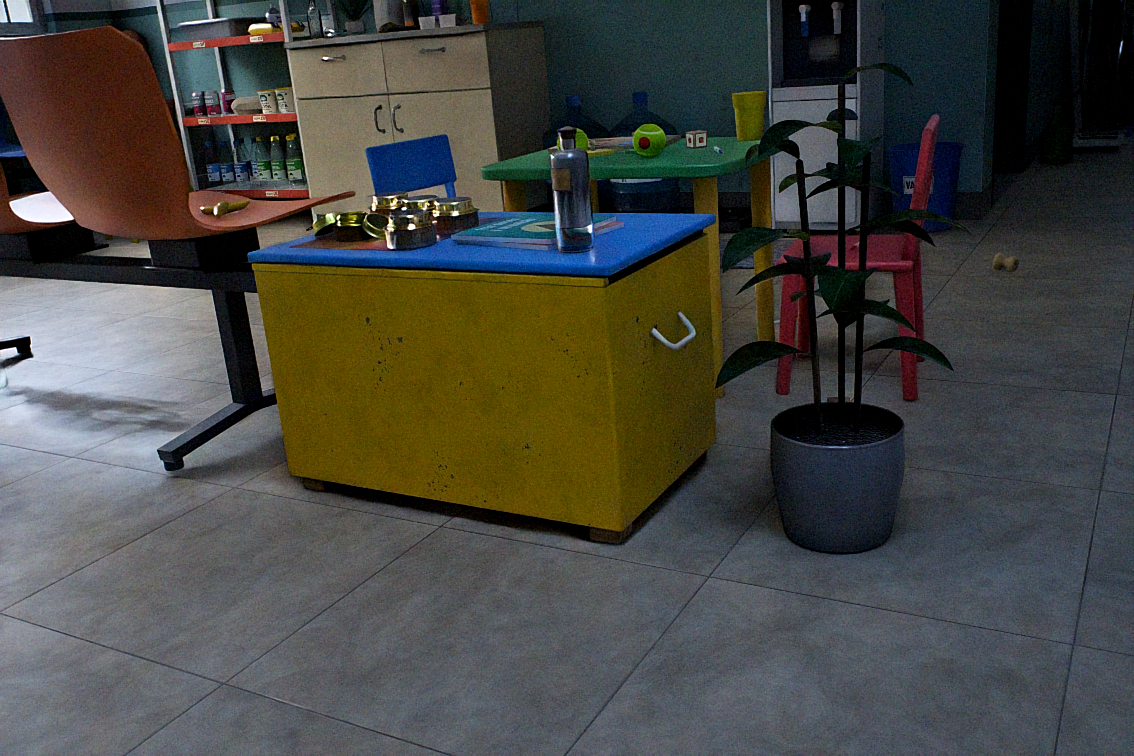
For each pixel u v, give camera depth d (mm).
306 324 1716
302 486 1877
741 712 1163
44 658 1388
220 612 1468
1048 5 4976
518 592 1455
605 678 1244
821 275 1353
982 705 1141
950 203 3536
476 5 3990
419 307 1589
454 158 4172
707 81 4018
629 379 1514
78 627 1460
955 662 1219
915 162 3477
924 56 3619
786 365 2110
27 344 2968
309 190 4725
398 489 1731
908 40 3628
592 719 1173
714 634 1316
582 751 1121
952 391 2077
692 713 1168
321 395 1750
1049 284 2792
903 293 1988
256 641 1387
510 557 1556
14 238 2289
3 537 1769
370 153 2425
